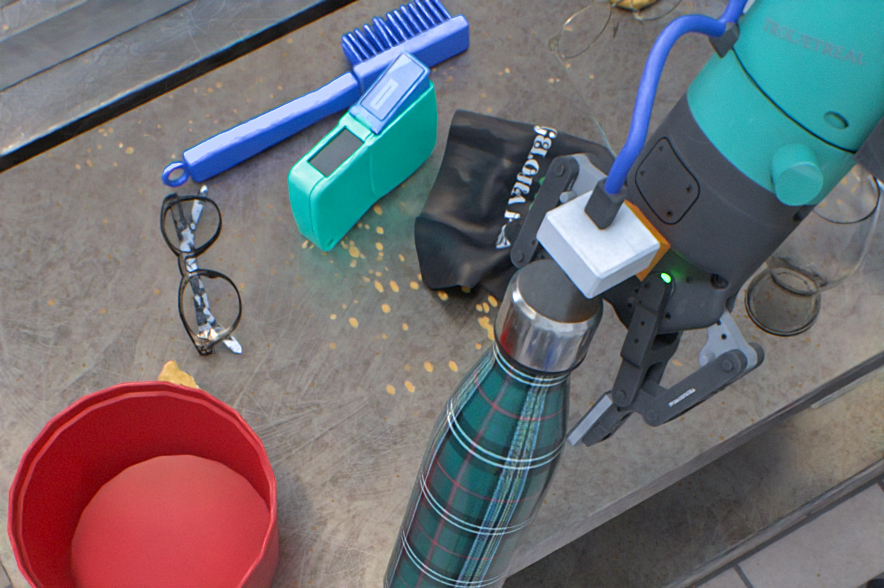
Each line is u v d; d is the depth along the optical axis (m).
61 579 0.834
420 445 0.895
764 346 0.915
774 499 1.518
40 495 0.813
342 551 0.873
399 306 0.926
